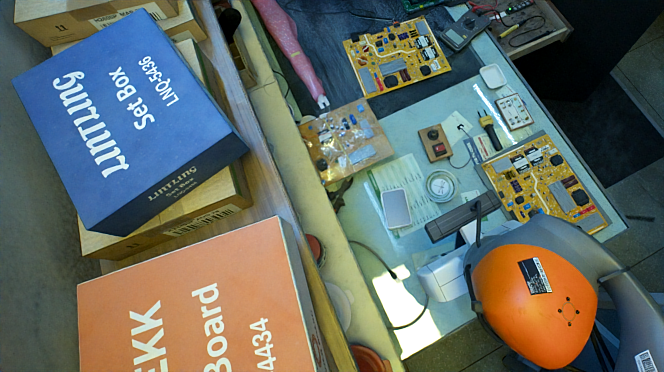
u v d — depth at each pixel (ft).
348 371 1.322
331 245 2.624
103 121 1.275
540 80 6.342
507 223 2.265
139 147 1.239
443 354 5.372
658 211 6.145
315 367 1.034
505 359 5.230
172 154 1.230
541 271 1.356
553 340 1.268
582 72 5.961
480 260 1.621
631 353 1.352
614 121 6.751
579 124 6.726
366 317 2.452
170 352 1.044
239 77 1.773
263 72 3.154
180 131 1.261
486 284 1.458
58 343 1.145
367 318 2.450
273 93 3.078
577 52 5.533
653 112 6.825
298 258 1.273
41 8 1.541
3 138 1.288
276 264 1.132
